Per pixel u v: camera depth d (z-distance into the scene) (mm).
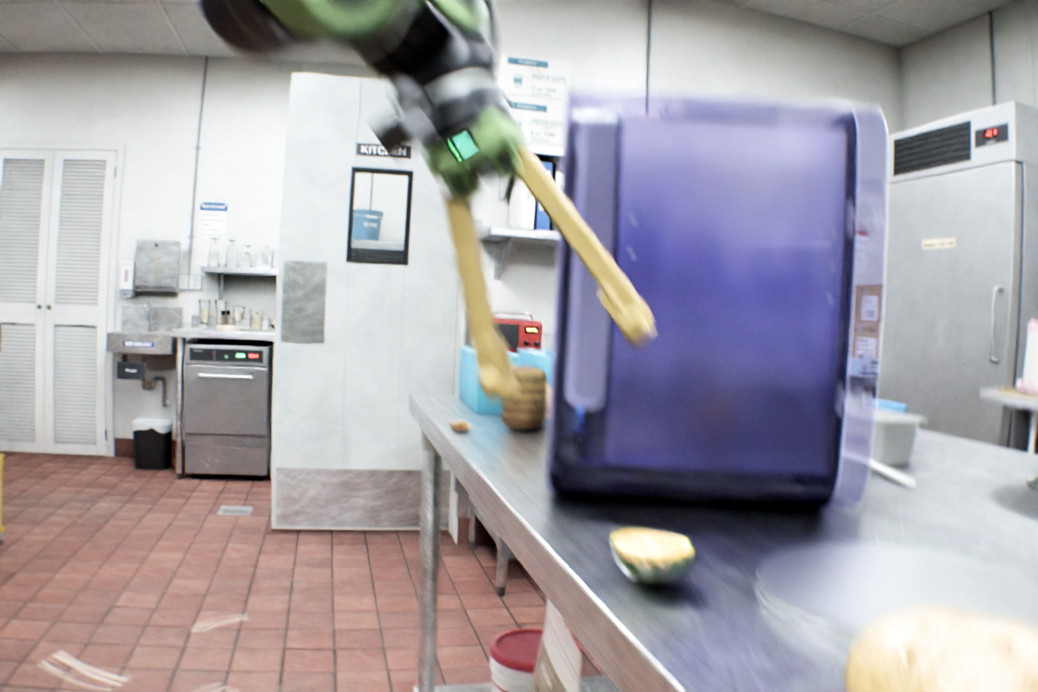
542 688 1171
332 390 3545
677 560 484
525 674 1392
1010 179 2415
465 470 930
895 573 494
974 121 2577
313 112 3425
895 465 996
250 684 2016
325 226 3481
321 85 3423
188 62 4755
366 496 3619
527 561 634
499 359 511
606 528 643
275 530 3536
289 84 4940
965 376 2636
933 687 237
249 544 3286
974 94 3422
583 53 3507
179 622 2374
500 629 2571
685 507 728
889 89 3955
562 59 3485
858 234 3955
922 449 1149
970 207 2614
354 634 2439
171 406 4907
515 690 1401
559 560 553
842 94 3877
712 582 511
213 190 4873
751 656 390
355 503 3608
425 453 1571
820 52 3827
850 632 399
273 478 3505
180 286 4855
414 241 3589
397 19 458
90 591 2525
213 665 2101
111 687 1878
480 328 514
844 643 396
